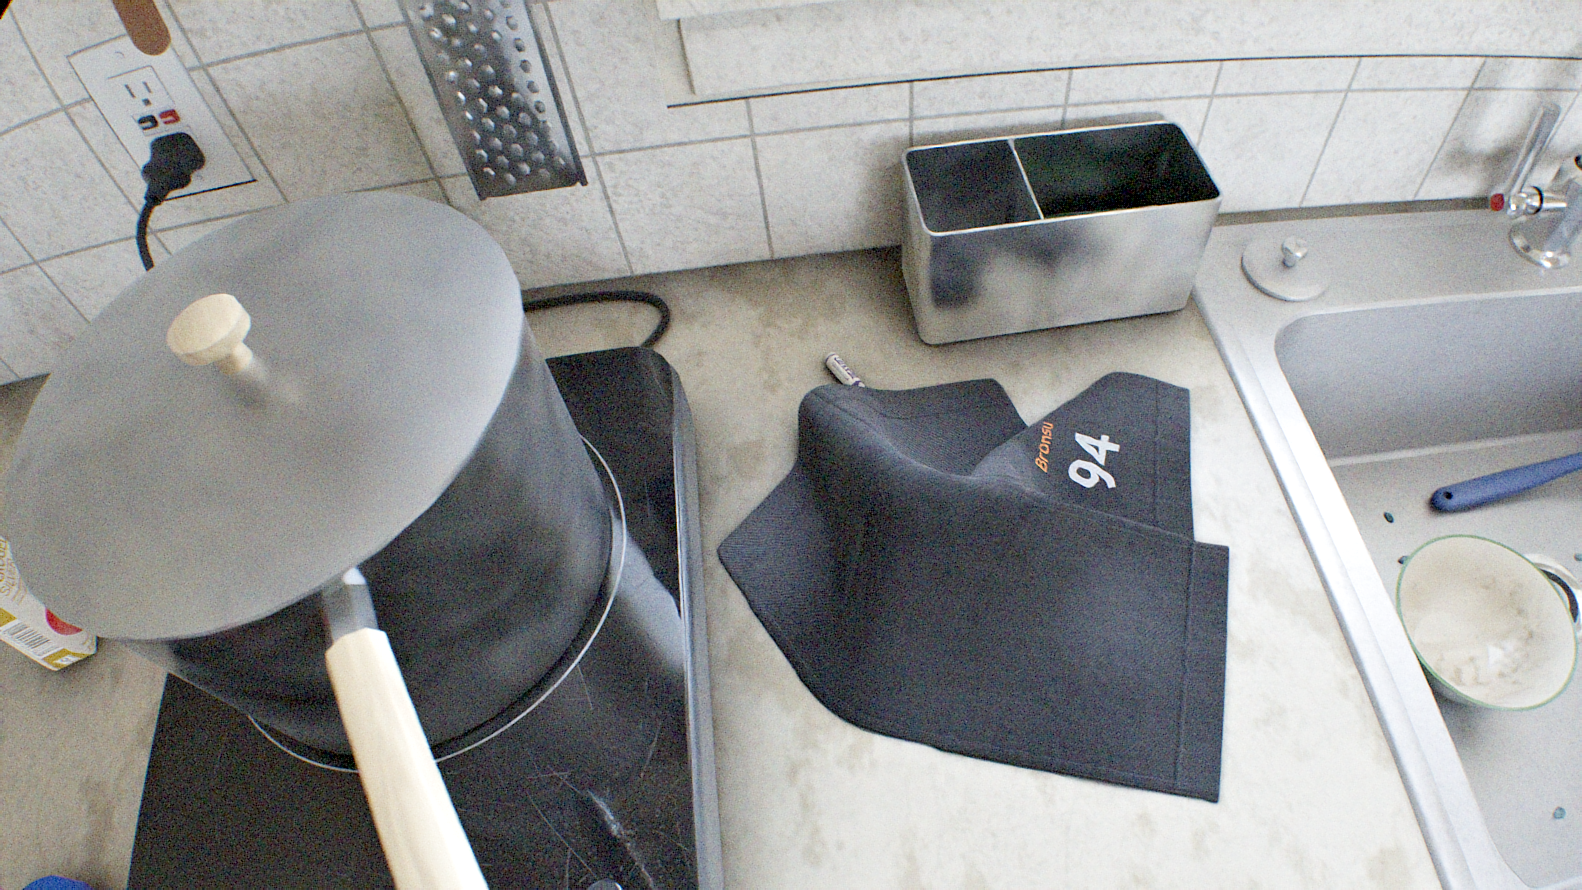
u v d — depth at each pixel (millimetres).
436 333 326
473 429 308
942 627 486
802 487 553
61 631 472
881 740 470
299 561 278
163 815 385
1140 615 503
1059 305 603
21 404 615
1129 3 520
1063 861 435
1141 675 483
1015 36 531
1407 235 673
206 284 345
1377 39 557
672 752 402
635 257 646
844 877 433
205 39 451
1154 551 518
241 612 271
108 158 496
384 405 307
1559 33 559
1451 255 661
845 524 519
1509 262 658
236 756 401
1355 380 701
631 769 398
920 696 477
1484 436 795
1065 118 597
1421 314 646
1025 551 486
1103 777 455
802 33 511
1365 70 587
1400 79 596
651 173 588
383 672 261
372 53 483
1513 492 751
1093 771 456
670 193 604
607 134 558
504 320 335
